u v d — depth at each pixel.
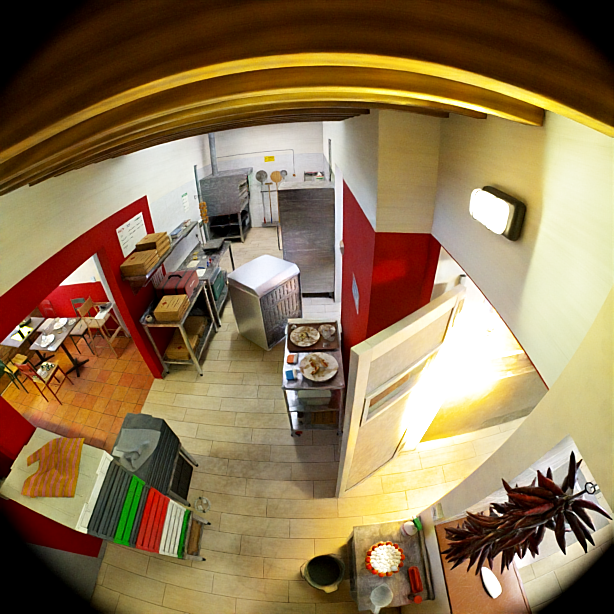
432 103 0.633
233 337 3.902
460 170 0.901
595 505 0.311
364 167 1.414
